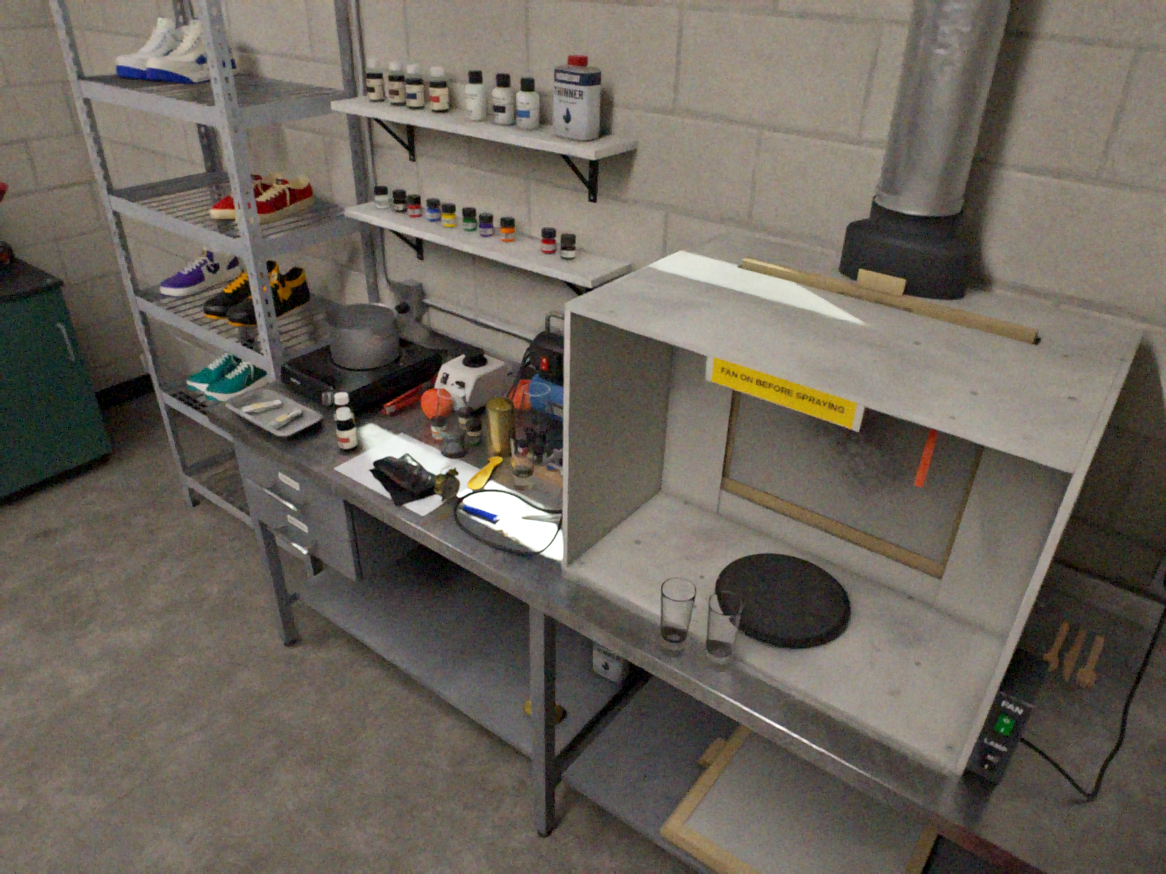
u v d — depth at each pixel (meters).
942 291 1.393
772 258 1.560
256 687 2.438
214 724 2.317
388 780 2.182
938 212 1.336
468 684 2.218
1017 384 1.129
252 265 2.199
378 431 2.059
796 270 1.460
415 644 2.338
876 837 1.815
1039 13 1.267
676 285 1.419
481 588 2.549
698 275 1.466
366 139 2.297
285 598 2.494
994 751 1.181
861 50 1.447
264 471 2.136
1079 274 1.382
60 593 2.753
